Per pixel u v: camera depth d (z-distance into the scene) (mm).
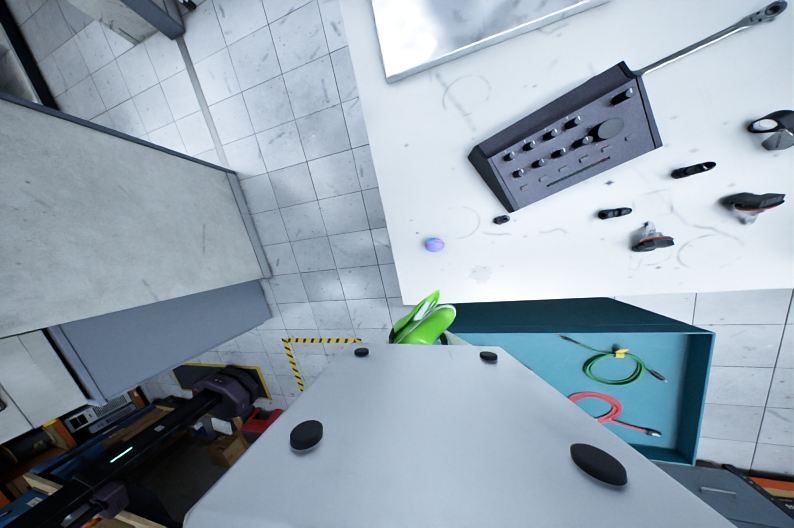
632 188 310
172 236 982
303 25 1034
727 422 1045
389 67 332
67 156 725
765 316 899
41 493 1483
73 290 693
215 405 1639
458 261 402
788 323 887
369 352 83
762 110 260
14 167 627
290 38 1064
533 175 309
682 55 261
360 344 93
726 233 298
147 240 894
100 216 776
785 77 249
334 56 1037
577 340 402
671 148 289
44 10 1385
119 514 1186
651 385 391
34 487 1517
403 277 440
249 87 1185
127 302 808
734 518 888
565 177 305
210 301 1214
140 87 1362
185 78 1267
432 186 378
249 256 1372
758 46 247
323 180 1225
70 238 704
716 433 1071
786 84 250
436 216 390
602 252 341
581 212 333
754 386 977
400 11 309
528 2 274
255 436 1766
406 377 61
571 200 332
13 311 591
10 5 1443
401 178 387
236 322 1345
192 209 1084
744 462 1076
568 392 435
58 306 662
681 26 258
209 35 1161
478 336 450
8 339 643
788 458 1022
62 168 711
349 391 54
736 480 1007
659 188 303
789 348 908
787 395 955
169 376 2254
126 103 1425
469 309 556
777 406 976
